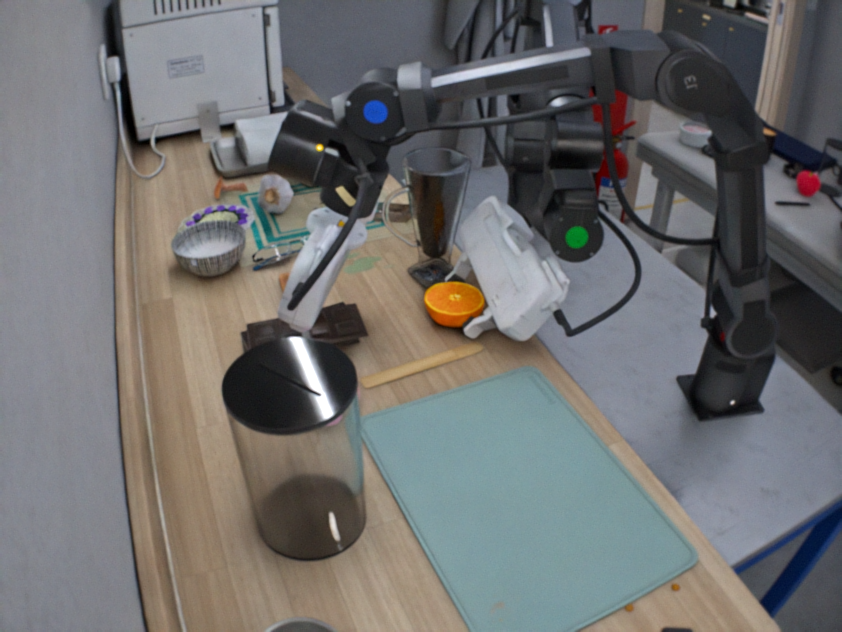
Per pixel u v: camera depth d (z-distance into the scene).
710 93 0.500
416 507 0.573
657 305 0.892
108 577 0.359
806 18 2.701
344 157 0.608
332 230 0.608
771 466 0.641
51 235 0.442
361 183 0.584
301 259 0.592
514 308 0.701
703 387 0.710
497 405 0.681
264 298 0.841
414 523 0.558
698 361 0.791
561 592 0.498
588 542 0.538
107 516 0.414
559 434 0.647
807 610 1.298
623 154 2.518
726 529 0.578
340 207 0.624
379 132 0.574
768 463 0.645
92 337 0.541
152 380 0.707
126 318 0.702
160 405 0.675
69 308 0.464
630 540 0.538
